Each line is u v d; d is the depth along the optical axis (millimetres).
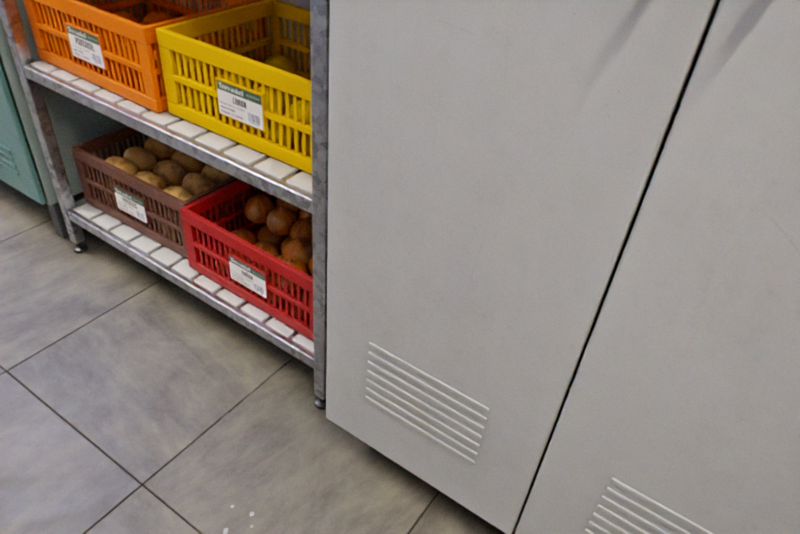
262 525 1097
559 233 677
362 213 842
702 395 673
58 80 1291
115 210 1532
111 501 1111
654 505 790
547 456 866
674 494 765
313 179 971
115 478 1147
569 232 669
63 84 1278
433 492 1174
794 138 504
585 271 682
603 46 555
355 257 896
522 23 588
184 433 1235
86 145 1517
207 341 1438
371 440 1120
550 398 808
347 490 1164
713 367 649
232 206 1449
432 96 686
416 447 1046
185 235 1365
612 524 854
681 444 722
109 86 1243
